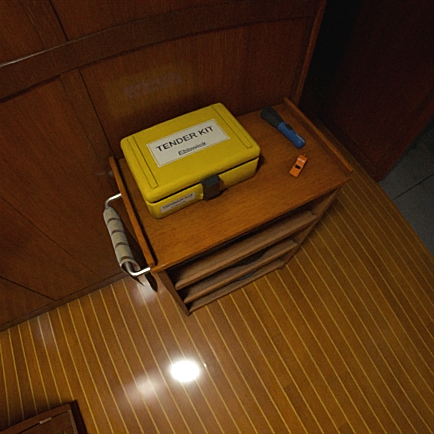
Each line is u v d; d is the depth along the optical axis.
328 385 0.929
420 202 1.334
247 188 0.542
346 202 1.322
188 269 0.670
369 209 1.305
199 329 1.042
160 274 0.509
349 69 1.208
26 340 0.983
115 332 1.025
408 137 1.069
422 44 0.836
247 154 0.479
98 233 0.775
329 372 0.954
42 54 0.313
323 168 0.570
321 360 0.978
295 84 0.626
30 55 0.307
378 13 0.923
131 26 0.344
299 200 0.531
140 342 1.011
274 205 0.525
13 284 0.748
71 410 0.867
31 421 0.610
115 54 0.377
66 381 0.918
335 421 0.862
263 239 0.709
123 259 0.538
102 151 0.532
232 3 0.379
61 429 0.701
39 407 0.865
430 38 0.806
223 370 0.967
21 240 0.617
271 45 0.496
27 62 0.311
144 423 0.862
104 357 0.975
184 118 0.516
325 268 1.161
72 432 0.741
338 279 1.137
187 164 0.462
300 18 0.460
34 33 0.292
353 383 0.927
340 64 1.244
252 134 0.612
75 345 0.990
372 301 1.086
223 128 0.504
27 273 0.749
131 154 0.473
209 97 0.553
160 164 0.462
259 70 0.545
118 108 0.470
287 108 0.653
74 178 0.556
